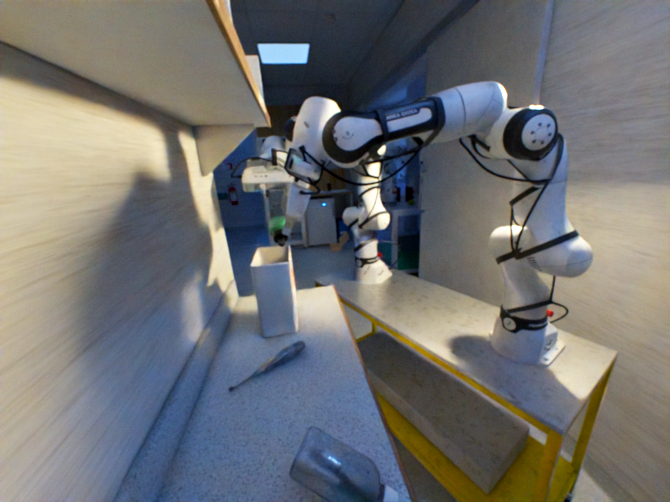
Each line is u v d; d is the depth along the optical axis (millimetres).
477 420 1073
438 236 2049
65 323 273
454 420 1079
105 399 315
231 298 850
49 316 257
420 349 923
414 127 546
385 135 536
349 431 443
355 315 2477
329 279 1481
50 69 289
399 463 392
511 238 761
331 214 4551
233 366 608
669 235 813
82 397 284
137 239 412
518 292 769
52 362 255
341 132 523
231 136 725
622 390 982
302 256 4224
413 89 3906
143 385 388
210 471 396
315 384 543
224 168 5863
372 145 545
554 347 846
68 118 306
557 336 856
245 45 2886
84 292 301
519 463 1007
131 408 357
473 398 1172
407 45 2303
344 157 547
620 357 977
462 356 844
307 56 3252
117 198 376
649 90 822
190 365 515
